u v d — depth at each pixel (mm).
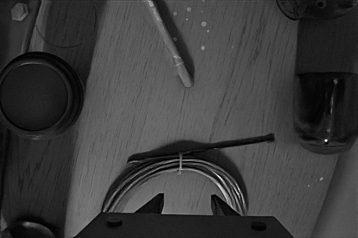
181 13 315
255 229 107
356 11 357
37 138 208
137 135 320
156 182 329
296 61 345
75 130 308
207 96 330
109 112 312
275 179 356
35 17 281
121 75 310
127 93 313
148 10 302
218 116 335
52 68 197
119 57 308
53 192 310
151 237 100
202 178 339
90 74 305
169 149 328
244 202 343
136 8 306
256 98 341
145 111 319
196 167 328
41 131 200
